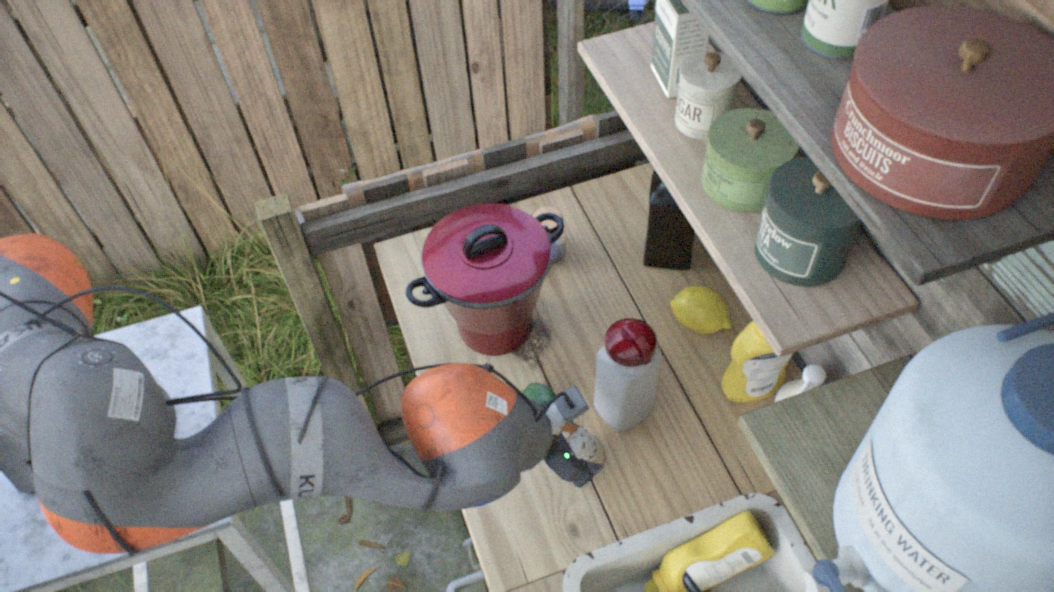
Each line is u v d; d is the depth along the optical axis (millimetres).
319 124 2395
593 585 1247
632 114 1247
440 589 2065
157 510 887
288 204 1476
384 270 1533
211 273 2652
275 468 901
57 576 1316
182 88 2167
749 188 1084
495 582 1187
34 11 1901
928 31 743
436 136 2575
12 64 1973
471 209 1339
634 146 1655
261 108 2291
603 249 1538
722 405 1337
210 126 2279
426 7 2231
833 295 1035
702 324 1374
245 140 2351
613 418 1297
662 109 1250
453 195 1587
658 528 1220
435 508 979
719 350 1398
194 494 898
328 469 920
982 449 682
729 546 1194
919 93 695
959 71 709
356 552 2130
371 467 933
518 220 1317
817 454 965
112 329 2391
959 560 706
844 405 1001
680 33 1174
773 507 1231
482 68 2442
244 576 2107
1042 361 681
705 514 1230
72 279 1142
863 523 812
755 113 1116
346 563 2115
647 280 1492
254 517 2171
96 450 831
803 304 1029
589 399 1354
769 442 977
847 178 767
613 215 1587
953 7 761
